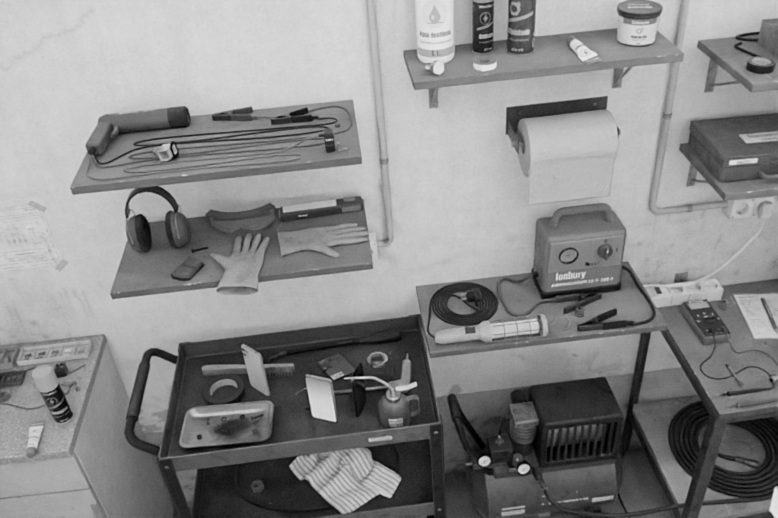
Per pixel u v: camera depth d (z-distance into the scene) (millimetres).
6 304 2129
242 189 1985
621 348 2488
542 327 2041
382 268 2189
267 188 1991
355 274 2192
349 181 2003
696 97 1961
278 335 2224
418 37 1698
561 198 1908
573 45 1708
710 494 2326
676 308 2284
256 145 1660
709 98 1966
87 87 1781
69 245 2034
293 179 1983
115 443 2214
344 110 1783
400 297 2261
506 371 2498
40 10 1665
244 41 1753
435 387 2510
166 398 2411
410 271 2206
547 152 1823
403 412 1913
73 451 1896
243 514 2161
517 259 2220
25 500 1986
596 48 1726
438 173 2017
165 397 2408
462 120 1930
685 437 2496
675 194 2139
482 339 1992
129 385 2361
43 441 1895
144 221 1845
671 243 2244
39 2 1654
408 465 2259
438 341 1991
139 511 2355
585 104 1936
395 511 2089
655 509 2294
